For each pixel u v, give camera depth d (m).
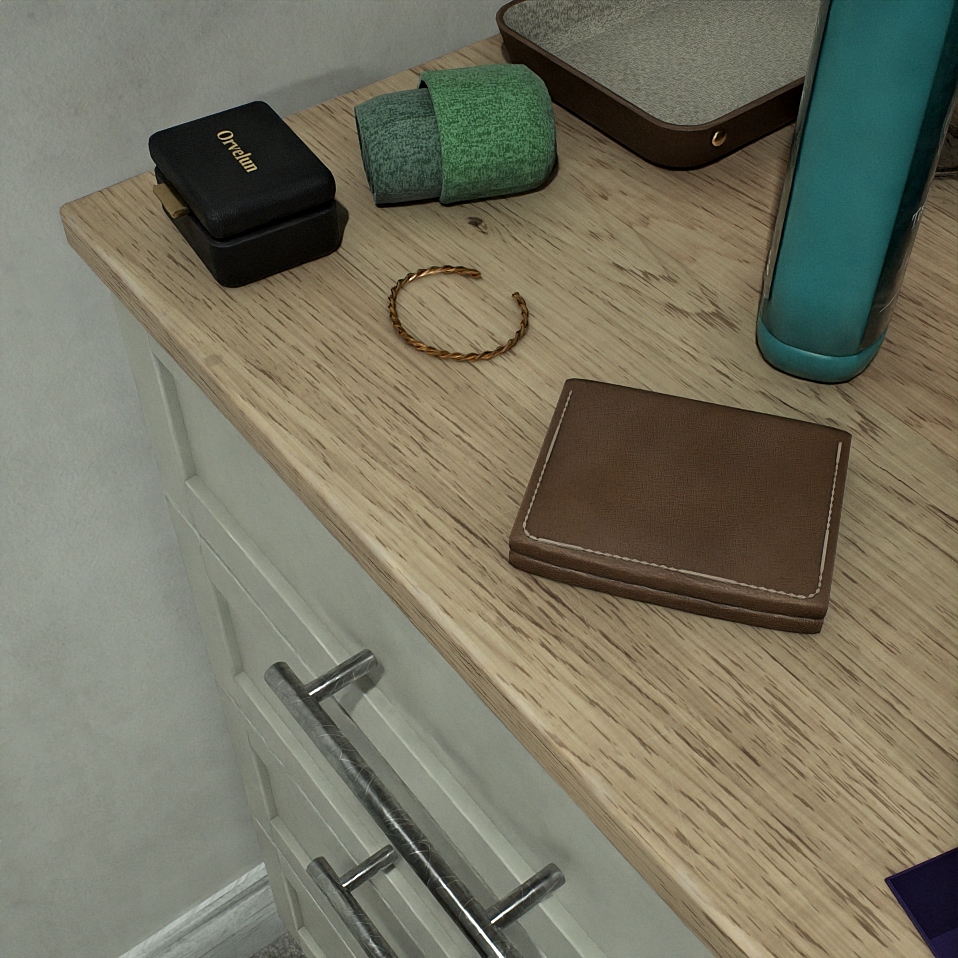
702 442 0.484
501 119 0.587
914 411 0.520
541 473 0.473
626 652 0.442
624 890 0.483
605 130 0.646
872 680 0.434
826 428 0.490
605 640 0.445
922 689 0.432
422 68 0.698
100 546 0.802
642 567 0.444
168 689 0.932
